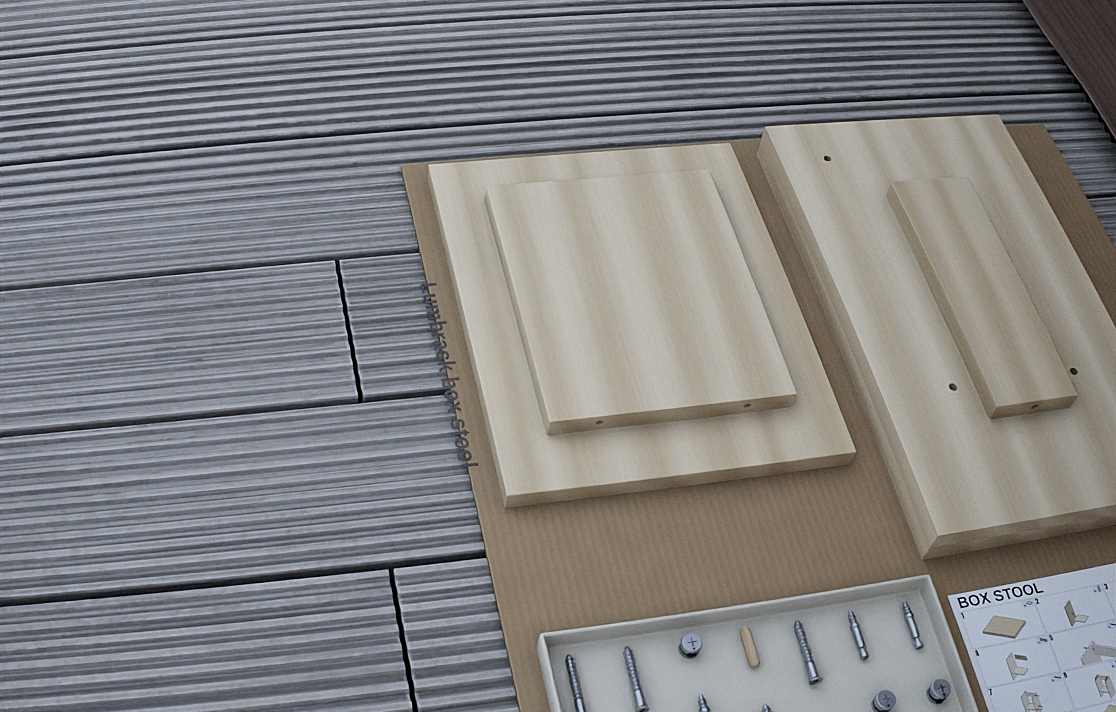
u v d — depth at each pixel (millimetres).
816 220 1208
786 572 1036
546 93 1358
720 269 1170
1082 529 1055
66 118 1325
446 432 1116
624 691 974
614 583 1030
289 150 1308
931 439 1068
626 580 1032
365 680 990
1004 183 1244
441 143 1311
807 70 1394
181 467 1096
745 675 981
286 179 1280
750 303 1148
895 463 1078
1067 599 1018
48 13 1421
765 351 1118
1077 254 1241
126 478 1084
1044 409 1082
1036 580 1029
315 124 1328
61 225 1242
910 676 979
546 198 1215
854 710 963
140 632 1005
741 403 1092
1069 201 1283
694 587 1028
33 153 1296
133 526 1059
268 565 1046
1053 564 1038
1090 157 1330
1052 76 1405
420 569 1041
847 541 1053
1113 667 981
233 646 1000
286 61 1381
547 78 1370
